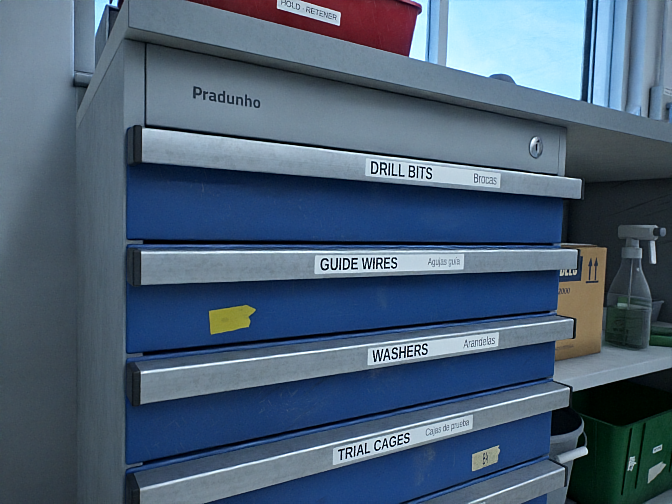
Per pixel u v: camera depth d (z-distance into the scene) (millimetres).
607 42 1955
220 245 467
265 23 446
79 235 828
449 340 584
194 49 440
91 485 673
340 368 508
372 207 552
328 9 507
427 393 613
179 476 435
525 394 678
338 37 519
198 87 448
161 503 423
